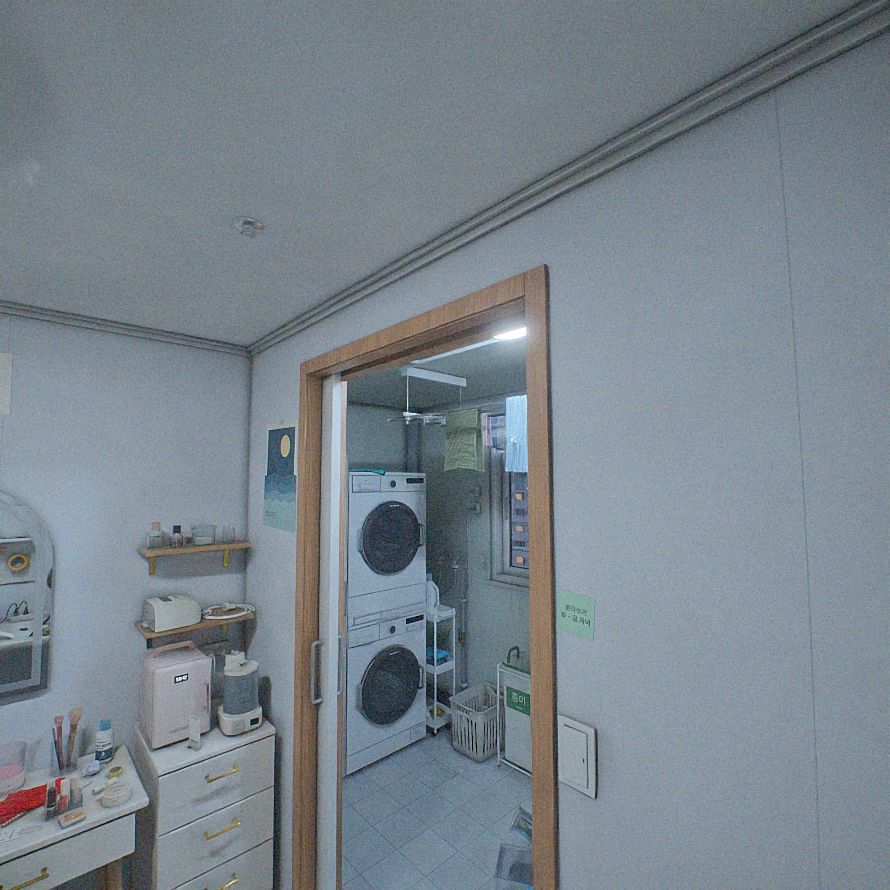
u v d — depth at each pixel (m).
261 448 1.968
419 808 2.359
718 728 0.668
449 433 2.356
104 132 0.783
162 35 0.610
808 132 0.623
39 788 1.370
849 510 0.575
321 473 1.689
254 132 0.789
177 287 1.426
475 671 3.263
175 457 1.870
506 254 1.014
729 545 0.671
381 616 2.817
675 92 0.706
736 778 0.648
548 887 0.846
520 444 1.858
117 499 1.727
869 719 0.549
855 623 0.564
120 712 1.692
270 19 0.591
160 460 1.833
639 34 0.612
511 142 0.816
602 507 0.821
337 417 1.668
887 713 0.538
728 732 0.659
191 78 0.679
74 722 1.515
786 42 0.619
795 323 0.626
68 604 1.609
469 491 3.277
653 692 0.739
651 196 0.782
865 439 0.567
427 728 3.138
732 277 0.685
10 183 0.913
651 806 0.731
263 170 0.888
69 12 0.575
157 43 0.621
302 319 1.680
